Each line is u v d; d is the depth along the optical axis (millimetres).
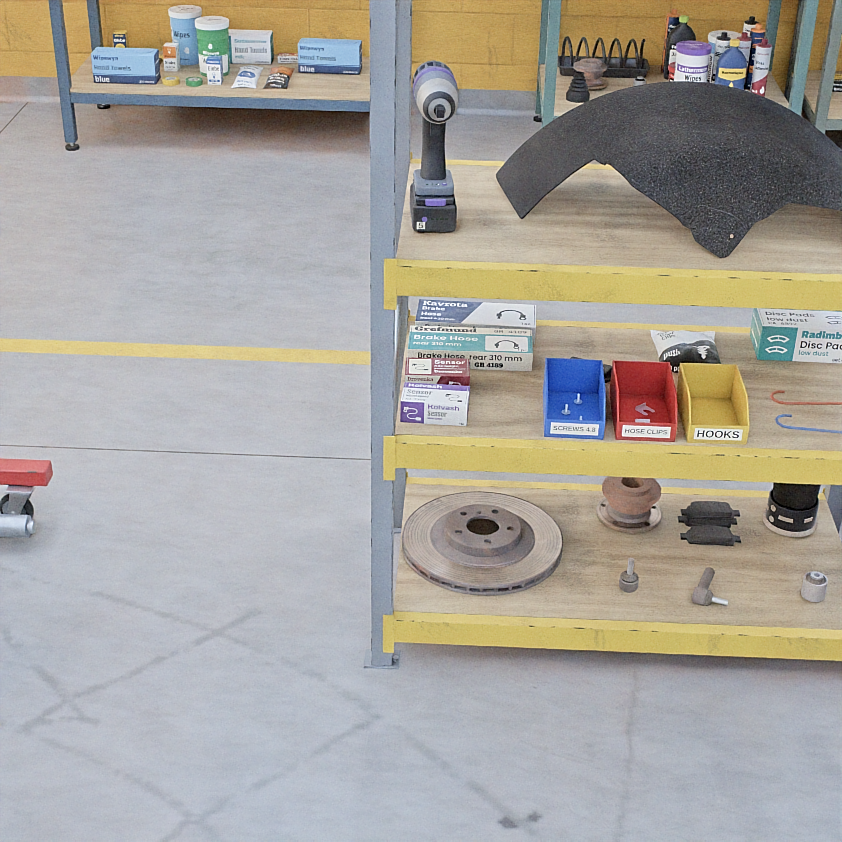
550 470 2460
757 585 2761
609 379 2638
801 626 2653
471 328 2737
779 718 2608
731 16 5331
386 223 2233
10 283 4169
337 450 3392
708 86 2513
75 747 2515
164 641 2771
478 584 2710
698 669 2723
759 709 2628
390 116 2141
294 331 3928
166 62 5216
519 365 2667
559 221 2439
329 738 2545
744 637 2633
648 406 2558
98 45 5426
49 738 2534
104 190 4816
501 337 2706
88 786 2434
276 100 5014
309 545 3056
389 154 2173
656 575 2784
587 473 2460
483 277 2274
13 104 5593
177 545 3048
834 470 2432
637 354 2739
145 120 5448
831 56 4794
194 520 3130
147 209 4675
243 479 3276
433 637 2669
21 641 2764
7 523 2992
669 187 2315
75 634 2785
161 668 2702
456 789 2442
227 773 2466
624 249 2340
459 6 5361
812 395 2610
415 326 2741
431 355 2665
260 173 4976
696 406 2560
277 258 4351
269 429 3472
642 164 2309
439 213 2364
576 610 2685
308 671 2701
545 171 2457
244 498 3208
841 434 2491
